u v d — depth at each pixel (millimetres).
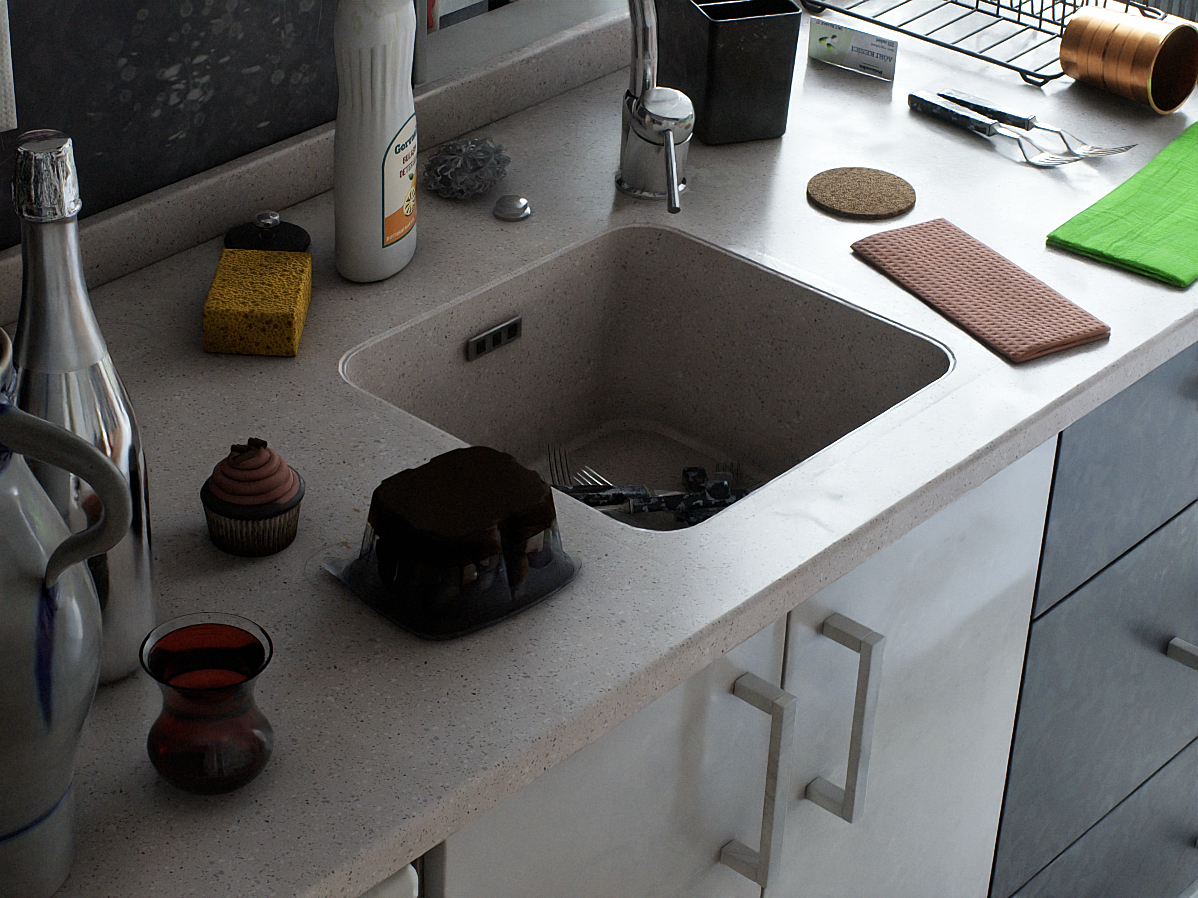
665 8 2191
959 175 2135
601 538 1657
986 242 2034
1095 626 2078
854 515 1692
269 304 1829
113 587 1470
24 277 1397
